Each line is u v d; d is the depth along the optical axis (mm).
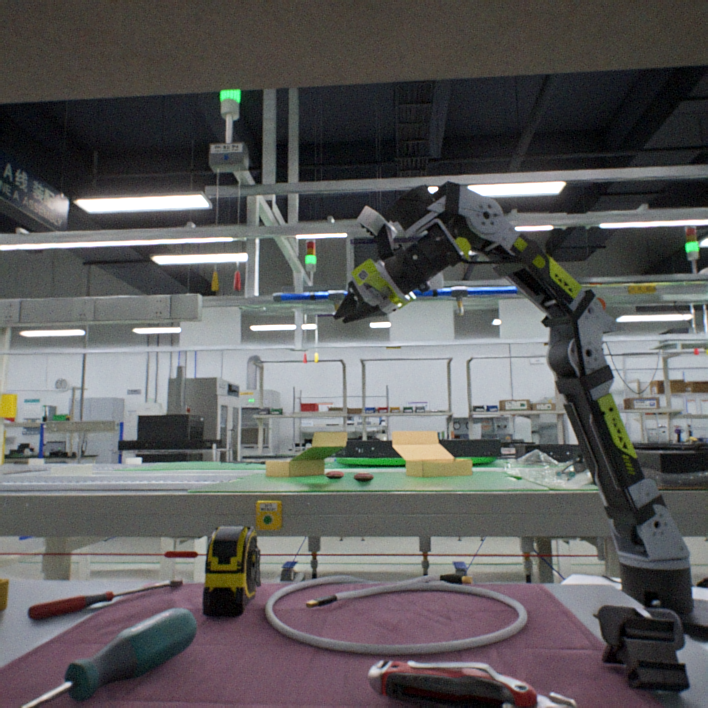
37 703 367
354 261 2295
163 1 307
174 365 11937
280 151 9001
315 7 313
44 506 1805
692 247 3819
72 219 7124
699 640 756
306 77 373
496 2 311
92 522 1787
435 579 705
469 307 3684
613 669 438
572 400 884
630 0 310
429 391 11482
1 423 4341
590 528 1679
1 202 6595
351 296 849
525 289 902
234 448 9035
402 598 639
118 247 8173
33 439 11929
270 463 2460
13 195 3823
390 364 11615
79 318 2276
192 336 3534
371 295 819
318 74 370
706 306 10968
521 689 355
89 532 1783
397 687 380
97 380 12011
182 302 2265
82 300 2286
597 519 1681
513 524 1696
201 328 3537
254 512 1756
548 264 852
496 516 1703
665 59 359
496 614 578
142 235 2367
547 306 904
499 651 478
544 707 347
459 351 11552
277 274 12058
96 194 7310
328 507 1742
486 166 8723
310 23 325
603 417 843
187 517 1768
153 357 11995
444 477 2278
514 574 4133
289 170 3371
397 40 339
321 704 386
